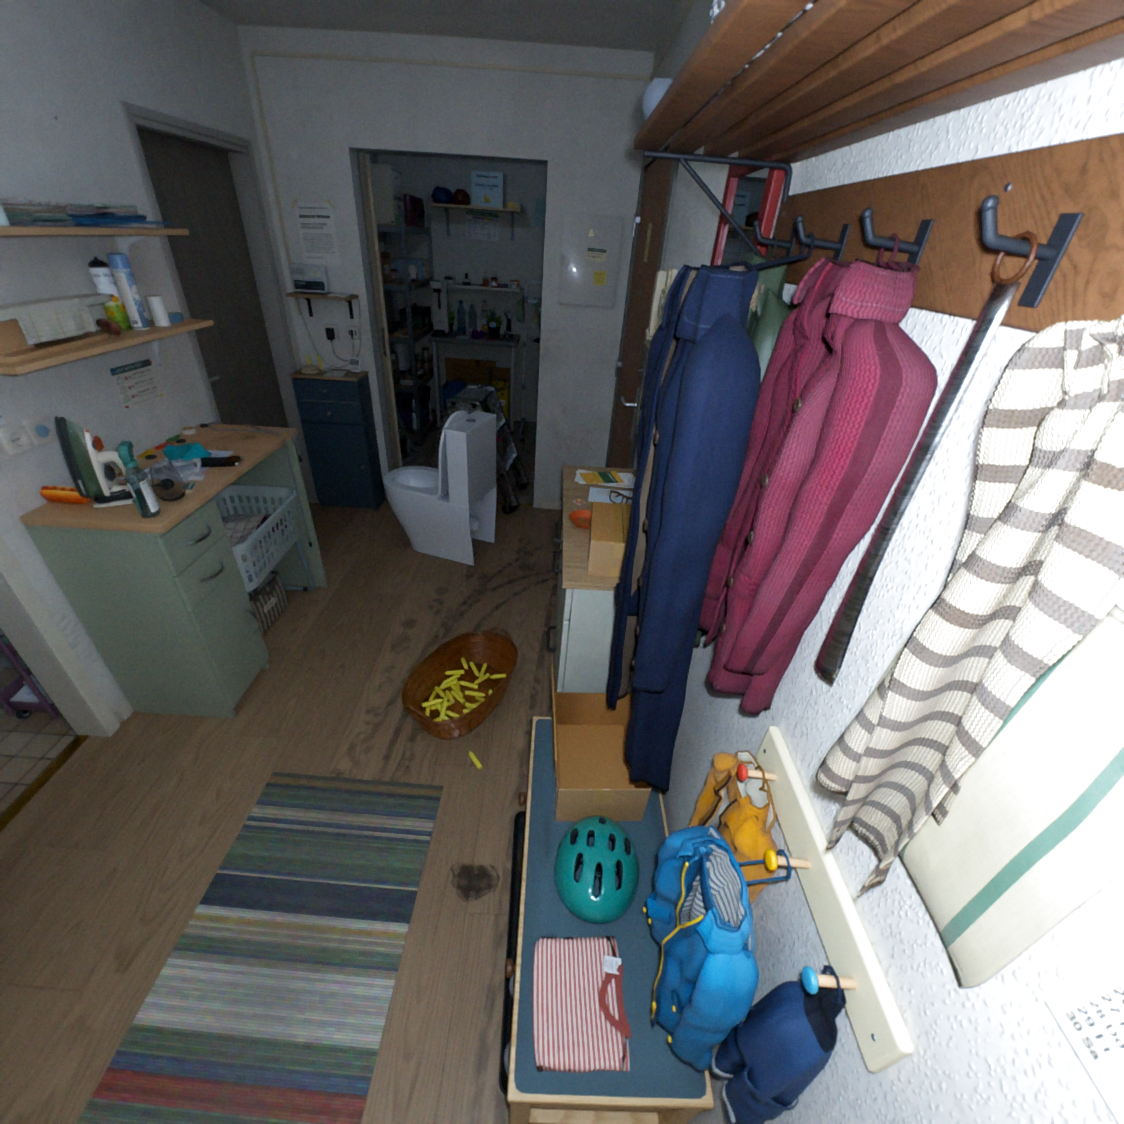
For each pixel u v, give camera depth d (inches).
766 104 21.00
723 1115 33.83
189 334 84.34
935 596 18.54
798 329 22.50
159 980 49.67
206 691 74.11
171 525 59.95
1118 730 11.51
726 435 23.68
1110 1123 11.54
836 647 21.45
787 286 32.29
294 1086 44.06
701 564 27.94
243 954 52.10
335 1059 45.80
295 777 69.61
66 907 54.47
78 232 54.78
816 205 27.43
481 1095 44.57
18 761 68.67
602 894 40.34
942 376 18.76
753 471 26.92
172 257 79.57
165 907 55.31
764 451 25.92
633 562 36.47
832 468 19.31
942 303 17.90
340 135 98.87
